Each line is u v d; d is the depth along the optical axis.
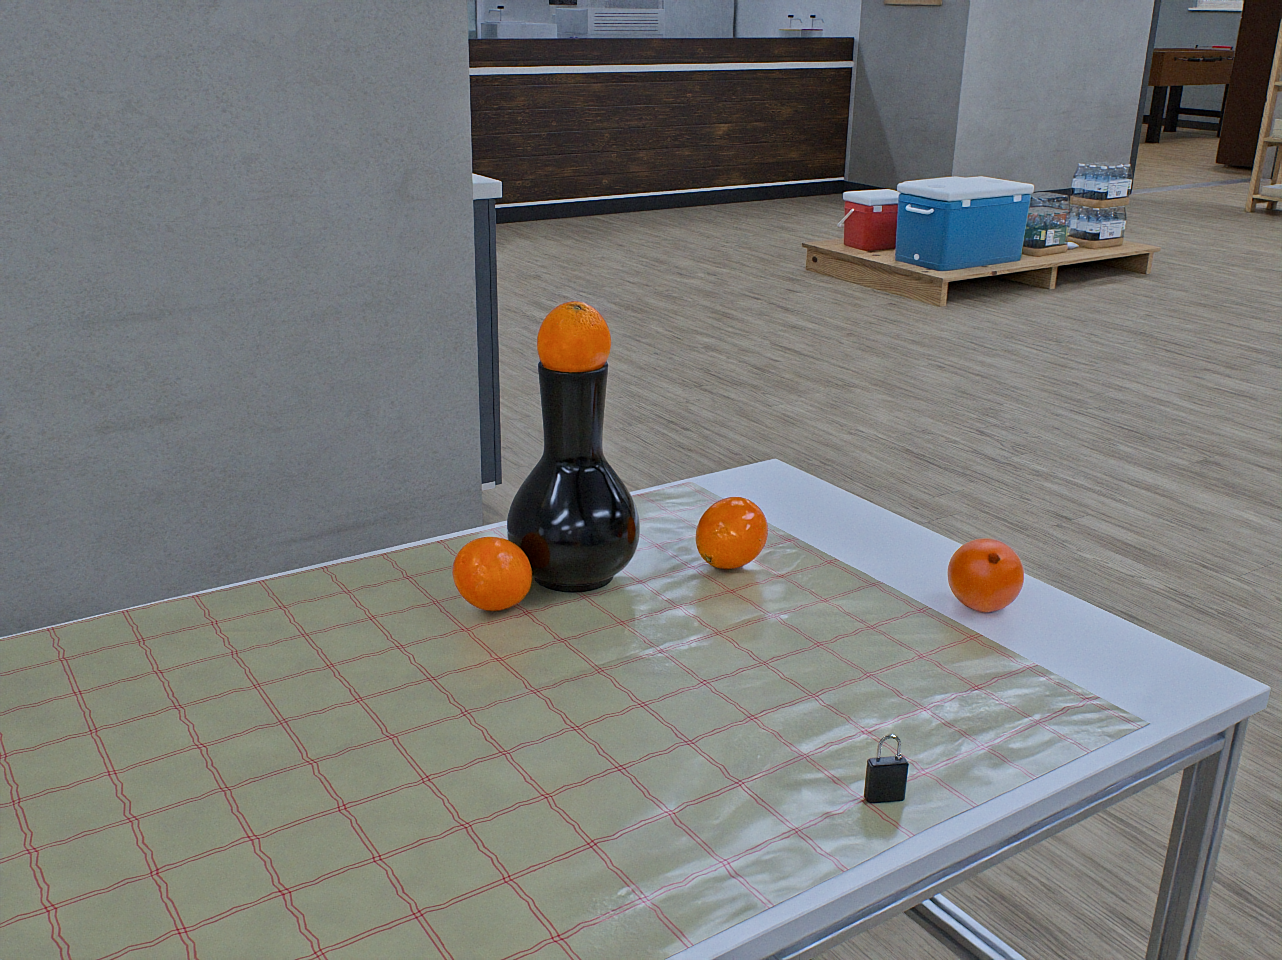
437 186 1.564
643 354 4.958
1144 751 1.114
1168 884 1.307
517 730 1.122
